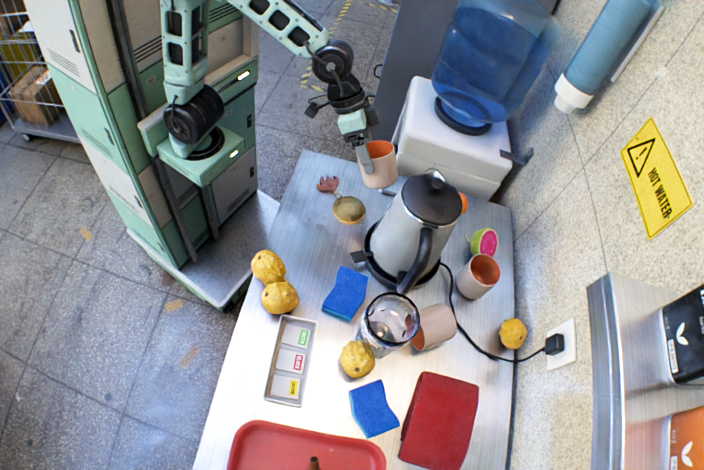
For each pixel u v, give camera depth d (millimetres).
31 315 1377
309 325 726
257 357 679
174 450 1255
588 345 544
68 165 1849
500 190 1132
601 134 629
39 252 1545
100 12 553
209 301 1466
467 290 793
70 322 1416
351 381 686
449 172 1046
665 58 438
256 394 642
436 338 689
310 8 3217
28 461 1041
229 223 1658
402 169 1078
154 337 1481
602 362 238
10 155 1806
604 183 601
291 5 580
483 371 735
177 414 1336
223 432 594
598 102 649
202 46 696
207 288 1483
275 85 2466
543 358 670
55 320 1401
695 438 162
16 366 1236
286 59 2660
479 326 789
